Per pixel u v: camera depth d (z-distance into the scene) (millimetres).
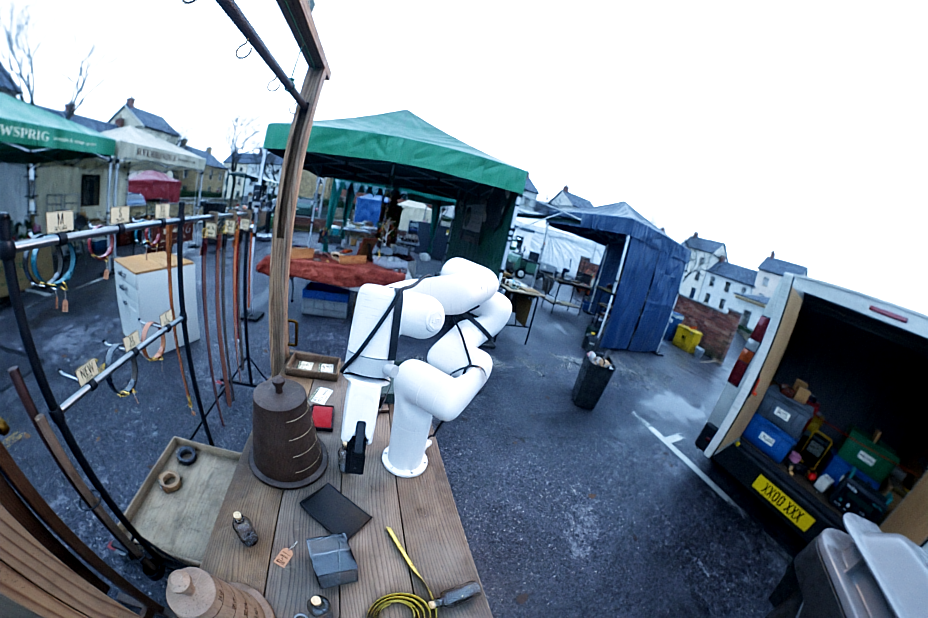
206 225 987
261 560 338
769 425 1131
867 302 538
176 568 481
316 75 710
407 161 2785
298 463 542
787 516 714
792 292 813
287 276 954
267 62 407
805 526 577
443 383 584
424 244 10816
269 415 496
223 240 1136
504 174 3054
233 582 266
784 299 829
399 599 350
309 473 568
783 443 988
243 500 445
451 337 708
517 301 4350
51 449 213
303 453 552
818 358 1462
